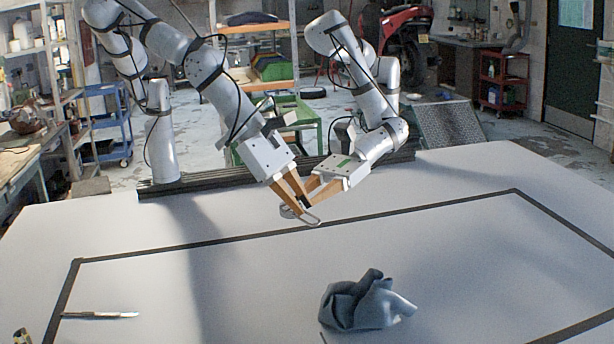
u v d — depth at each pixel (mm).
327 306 825
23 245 1178
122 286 986
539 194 1307
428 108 4051
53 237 1221
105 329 843
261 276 1009
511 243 1062
